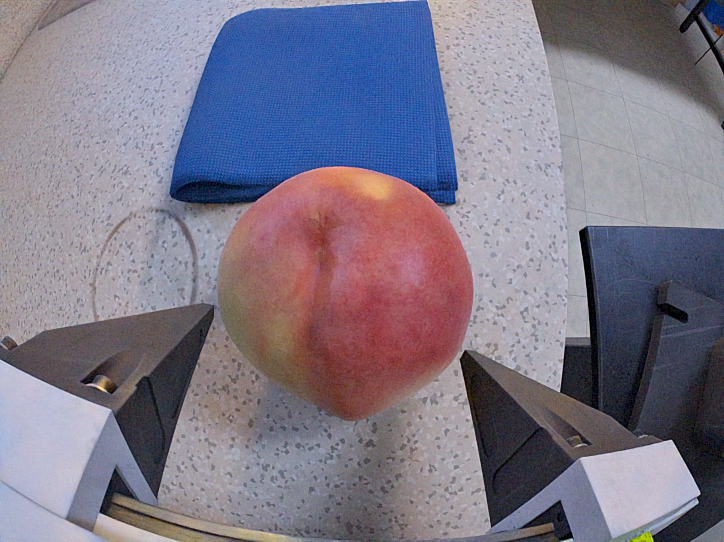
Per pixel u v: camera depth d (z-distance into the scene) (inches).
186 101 7.15
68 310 6.39
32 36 9.30
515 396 3.47
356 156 6.23
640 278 7.25
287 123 6.45
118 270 6.47
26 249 6.79
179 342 2.98
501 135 6.57
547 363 5.76
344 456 5.65
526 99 6.72
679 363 6.41
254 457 5.70
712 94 46.35
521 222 6.23
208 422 5.85
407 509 5.41
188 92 7.20
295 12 7.07
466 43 7.06
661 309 7.07
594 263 7.39
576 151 44.50
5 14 7.05
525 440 3.01
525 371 5.76
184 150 5.95
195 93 7.17
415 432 5.68
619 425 2.99
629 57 47.92
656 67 47.51
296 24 6.92
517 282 6.05
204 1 7.94
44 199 7.02
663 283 7.10
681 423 6.11
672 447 2.45
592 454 2.40
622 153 44.22
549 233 6.17
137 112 7.23
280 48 6.81
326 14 7.07
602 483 2.04
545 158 6.45
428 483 5.49
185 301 6.27
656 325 6.89
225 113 6.12
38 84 8.16
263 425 5.81
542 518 2.41
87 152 7.15
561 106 45.96
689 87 46.62
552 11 50.21
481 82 6.83
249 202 6.55
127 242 6.57
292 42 6.86
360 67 6.69
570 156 44.39
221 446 5.76
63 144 7.32
